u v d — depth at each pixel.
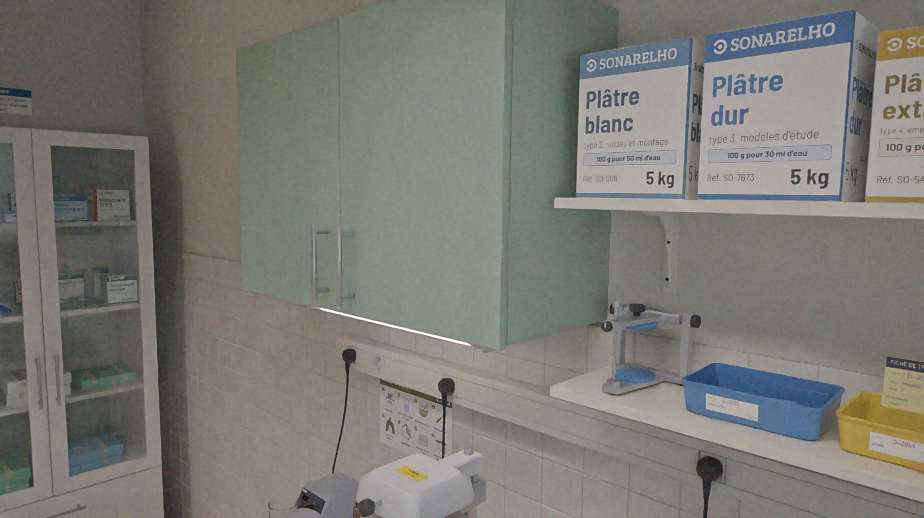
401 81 1.156
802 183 0.830
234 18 2.270
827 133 0.805
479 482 1.314
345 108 1.280
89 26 2.741
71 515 2.434
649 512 1.233
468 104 1.044
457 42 1.051
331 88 1.309
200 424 2.709
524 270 1.064
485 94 1.016
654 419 0.959
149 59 2.843
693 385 0.954
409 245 1.172
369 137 1.232
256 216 1.568
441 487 1.158
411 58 1.133
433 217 1.121
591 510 1.327
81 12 2.715
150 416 2.620
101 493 2.506
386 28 1.175
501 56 0.988
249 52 1.536
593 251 1.218
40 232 2.283
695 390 0.953
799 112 0.827
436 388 1.566
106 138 2.415
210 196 2.506
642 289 1.218
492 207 1.022
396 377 1.674
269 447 2.293
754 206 0.834
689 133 0.947
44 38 2.625
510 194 1.021
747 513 1.100
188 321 2.722
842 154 0.795
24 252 2.253
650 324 1.070
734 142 0.890
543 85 1.060
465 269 1.075
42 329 2.313
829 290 0.993
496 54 0.995
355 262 1.293
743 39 0.872
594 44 1.161
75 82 2.720
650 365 1.210
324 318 1.985
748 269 1.077
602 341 1.280
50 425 2.357
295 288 1.463
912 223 0.912
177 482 2.938
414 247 1.162
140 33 2.892
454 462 1.272
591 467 1.320
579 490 1.346
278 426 2.236
